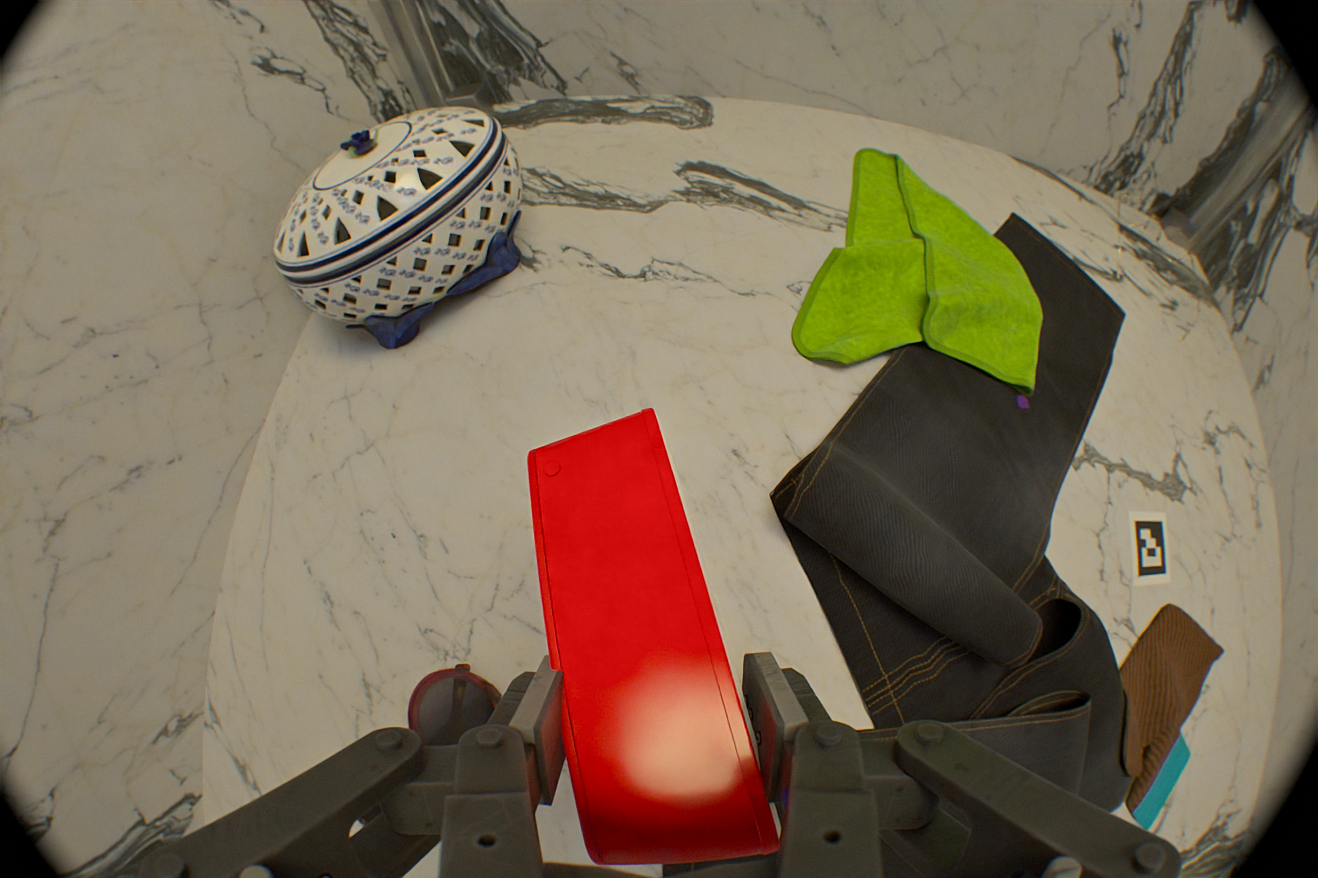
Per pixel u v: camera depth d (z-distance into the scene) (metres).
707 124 0.405
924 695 0.209
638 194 0.368
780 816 0.191
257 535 0.279
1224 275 0.268
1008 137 0.359
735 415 0.286
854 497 0.217
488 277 0.327
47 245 0.099
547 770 0.077
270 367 0.316
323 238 0.231
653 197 0.365
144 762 0.147
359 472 0.292
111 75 0.096
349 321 0.294
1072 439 0.254
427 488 0.284
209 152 0.202
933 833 0.053
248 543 0.277
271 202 0.278
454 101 0.421
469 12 0.341
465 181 0.254
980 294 0.272
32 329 0.101
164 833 0.133
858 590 0.234
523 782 0.059
